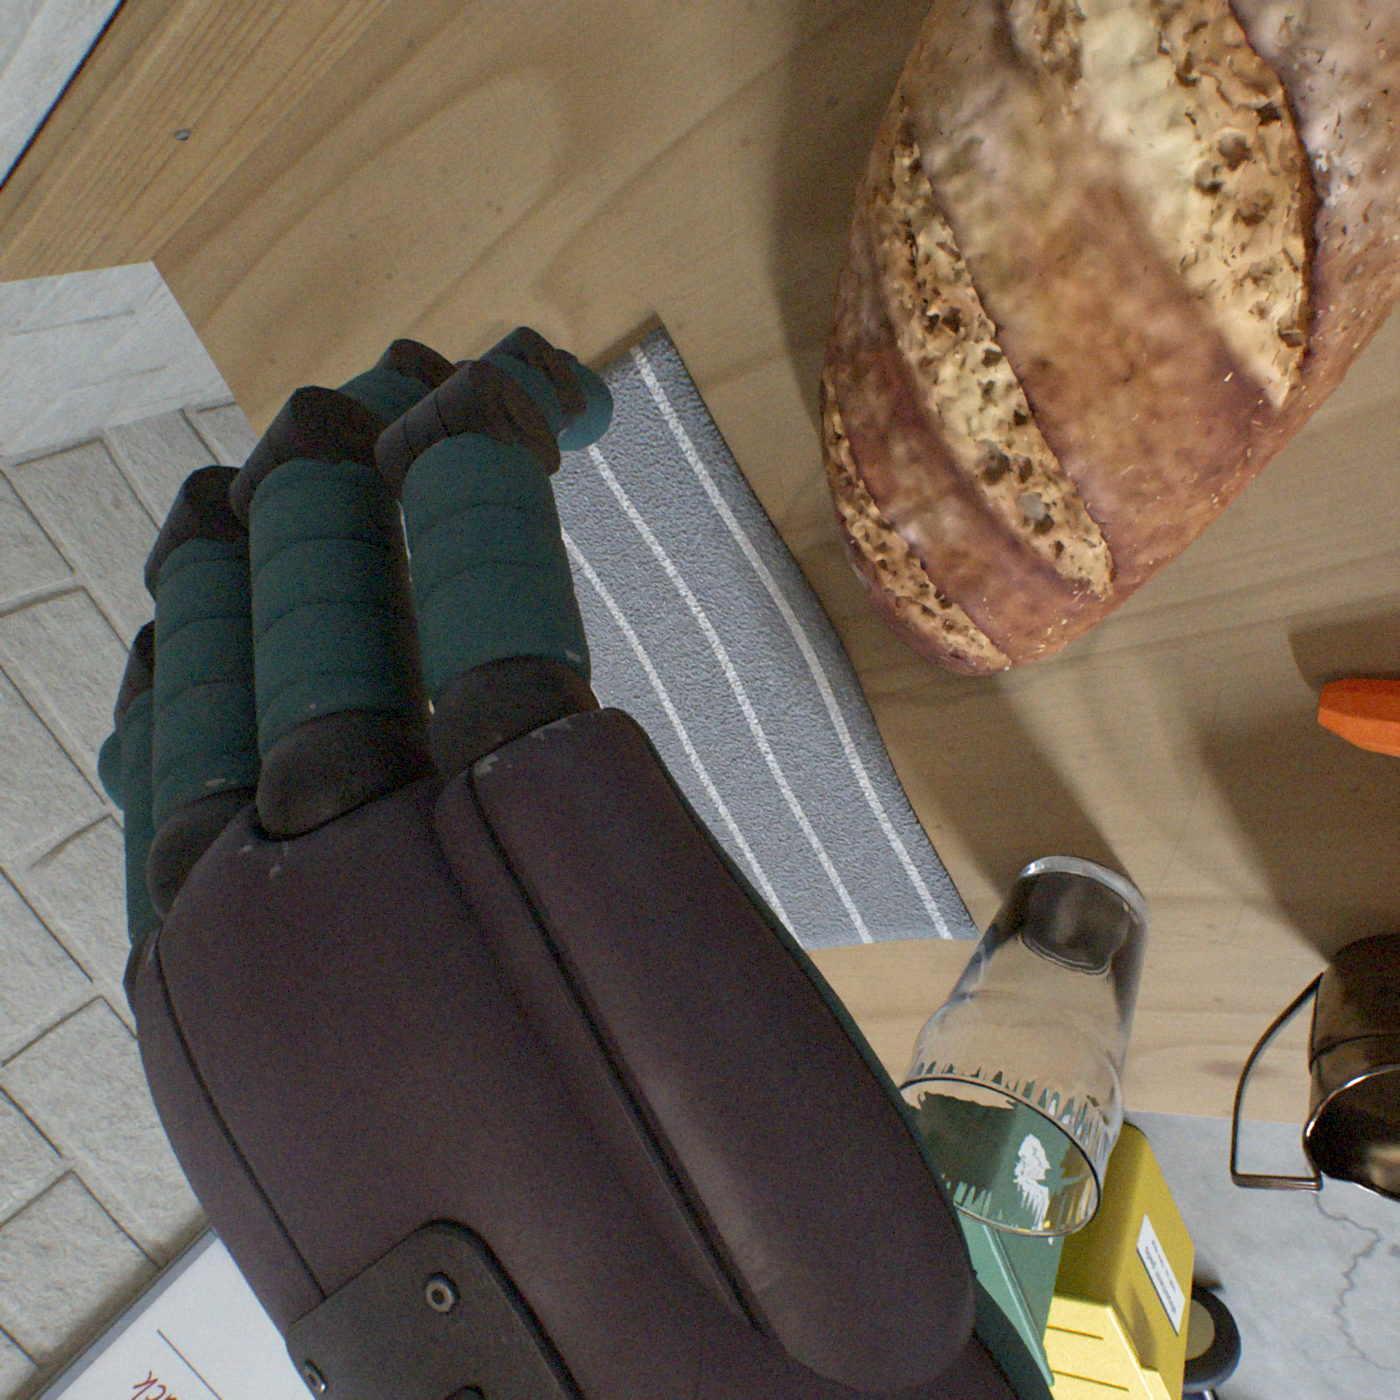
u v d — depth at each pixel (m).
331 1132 0.081
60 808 0.920
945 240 0.291
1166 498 0.305
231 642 0.112
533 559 0.091
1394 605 0.351
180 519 0.122
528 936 0.077
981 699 0.452
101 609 0.976
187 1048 0.091
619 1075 0.076
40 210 0.455
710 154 0.386
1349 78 0.232
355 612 0.098
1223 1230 1.810
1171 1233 1.779
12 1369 0.838
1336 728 0.360
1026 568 0.332
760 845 0.565
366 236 0.486
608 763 0.080
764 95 0.365
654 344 0.434
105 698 0.963
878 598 0.384
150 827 0.118
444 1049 0.079
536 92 0.407
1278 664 0.381
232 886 0.087
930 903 0.524
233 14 0.374
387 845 0.084
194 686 0.108
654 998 0.075
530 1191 0.077
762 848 0.566
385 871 0.083
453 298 0.480
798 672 0.488
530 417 0.104
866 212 0.310
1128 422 0.290
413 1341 0.079
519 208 0.438
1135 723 0.421
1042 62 0.256
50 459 0.958
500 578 0.087
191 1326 0.935
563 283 0.446
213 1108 0.090
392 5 0.418
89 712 0.950
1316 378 0.282
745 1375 0.073
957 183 0.279
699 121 0.381
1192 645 0.393
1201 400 0.284
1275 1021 0.414
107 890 0.941
